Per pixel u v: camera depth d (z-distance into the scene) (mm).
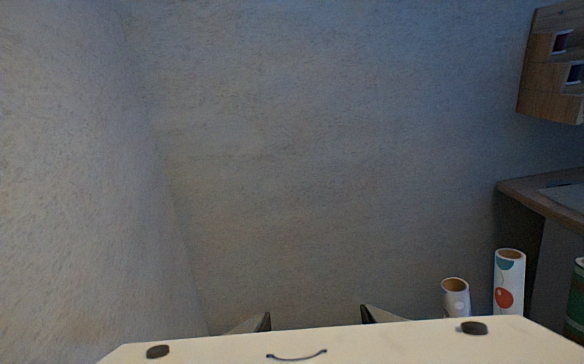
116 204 532
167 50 760
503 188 962
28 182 335
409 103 882
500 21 839
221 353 93
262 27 769
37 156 356
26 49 375
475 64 869
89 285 412
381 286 1092
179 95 797
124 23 730
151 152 776
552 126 964
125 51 719
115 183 542
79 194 426
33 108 365
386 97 868
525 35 860
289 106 842
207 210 913
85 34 532
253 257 988
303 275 1036
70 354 356
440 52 845
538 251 1126
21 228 314
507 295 668
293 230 973
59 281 356
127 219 566
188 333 826
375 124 890
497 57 870
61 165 397
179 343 105
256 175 896
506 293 667
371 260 1050
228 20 755
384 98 868
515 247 1108
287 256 1003
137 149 681
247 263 992
